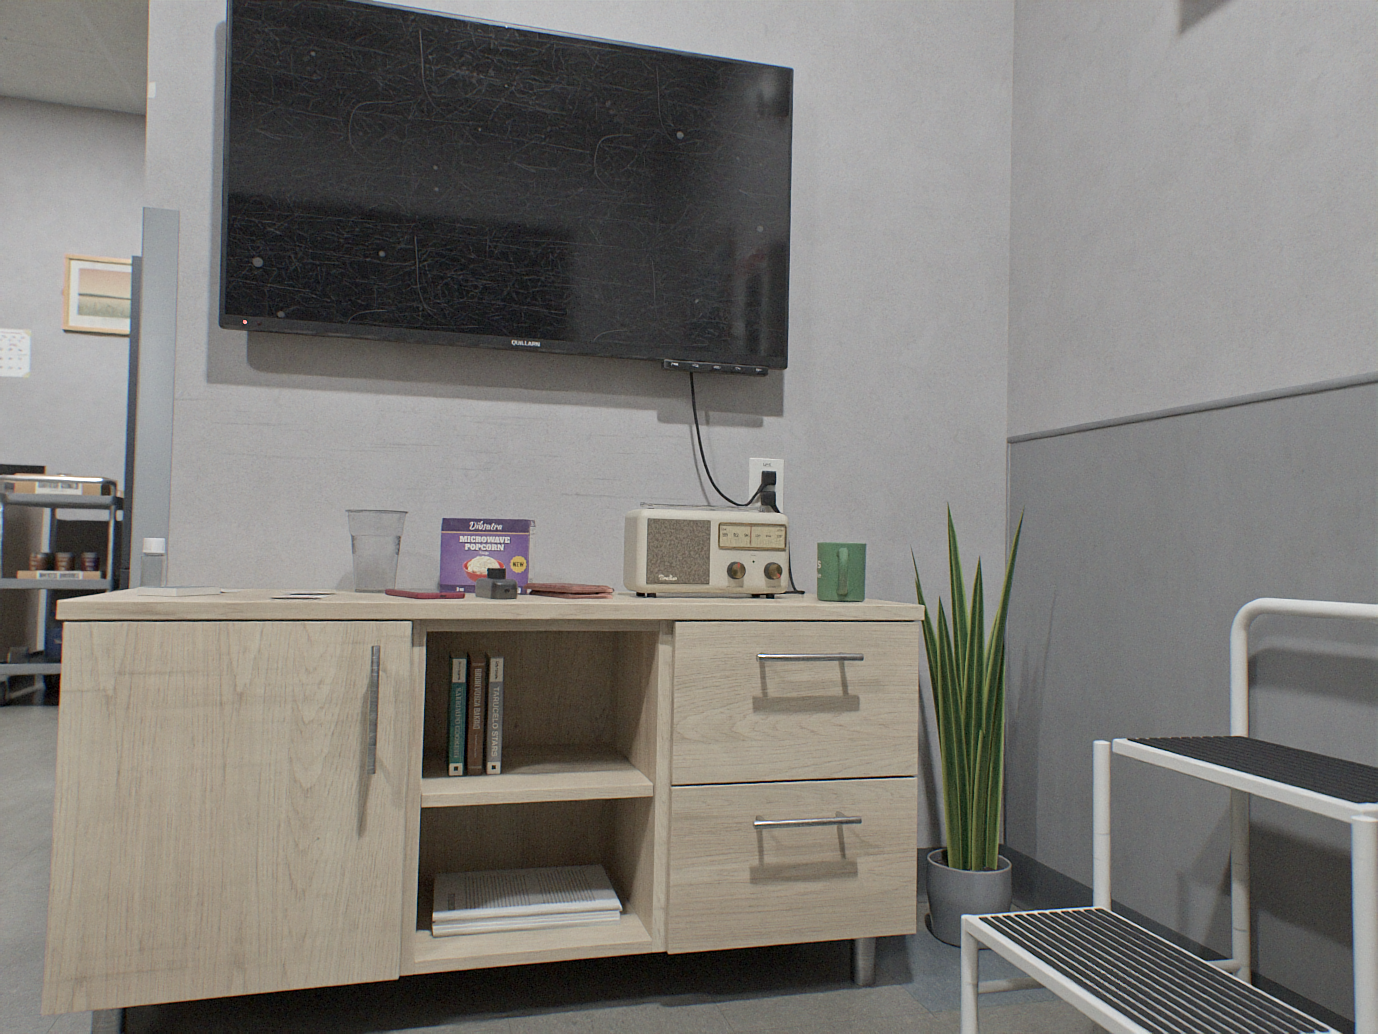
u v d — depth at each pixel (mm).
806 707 1596
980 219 2151
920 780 2080
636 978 1669
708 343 1907
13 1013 1531
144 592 1477
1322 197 1433
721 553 1726
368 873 1419
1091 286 1903
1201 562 1620
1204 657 1609
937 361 2116
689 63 1912
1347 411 1382
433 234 1780
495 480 1871
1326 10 1441
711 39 2004
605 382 1930
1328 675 1398
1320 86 1444
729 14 2015
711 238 1914
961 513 2121
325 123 1738
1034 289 2076
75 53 4464
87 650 1336
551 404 1902
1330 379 1406
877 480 2073
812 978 1685
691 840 1541
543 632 1864
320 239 1731
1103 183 1881
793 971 1710
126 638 1348
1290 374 1471
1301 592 1442
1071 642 1926
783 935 1576
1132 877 1753
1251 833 1515
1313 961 1412
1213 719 1589
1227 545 1571
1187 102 1686
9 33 4319
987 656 1954
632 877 1684
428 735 1806
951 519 1952
